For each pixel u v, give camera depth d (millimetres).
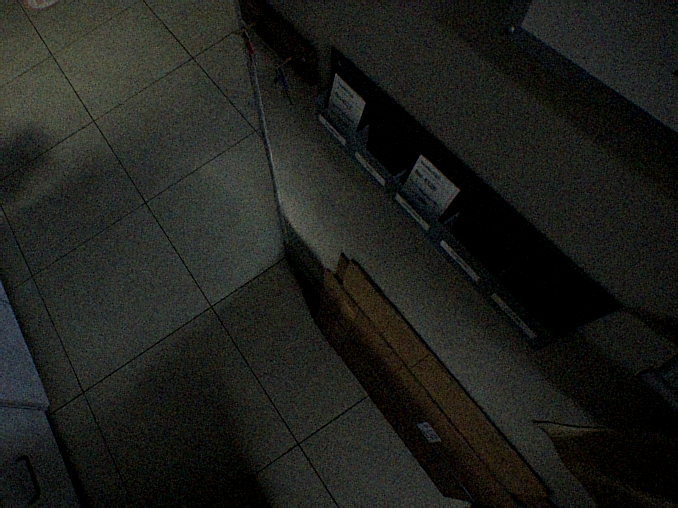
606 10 246
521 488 840
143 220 1874
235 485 1436
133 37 2297
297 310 1607
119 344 1690
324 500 1373
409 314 883
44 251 1913
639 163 293
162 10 2330
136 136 2050
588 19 257
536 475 788
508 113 365
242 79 2054
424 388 1004
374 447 1399
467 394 858
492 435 827
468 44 360
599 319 414
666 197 291
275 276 1670
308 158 867
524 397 648
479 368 732
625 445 392
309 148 829
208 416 1531
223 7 2252
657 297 343
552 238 405
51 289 1836
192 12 2281
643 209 310
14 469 1223
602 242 358
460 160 456
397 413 1271
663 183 287
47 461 1381
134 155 2011
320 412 1467
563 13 268
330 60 570
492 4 320
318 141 769
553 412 597
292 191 1122
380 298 949
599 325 418
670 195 288
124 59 2251
